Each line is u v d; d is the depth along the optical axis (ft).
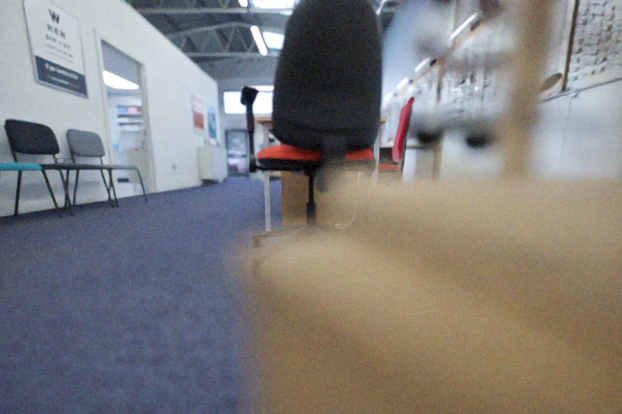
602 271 0.240
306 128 3.112
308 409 0.406
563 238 0.265
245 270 0.487
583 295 0.301
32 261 4.033
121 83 21.999
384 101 25.363
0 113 7.717
